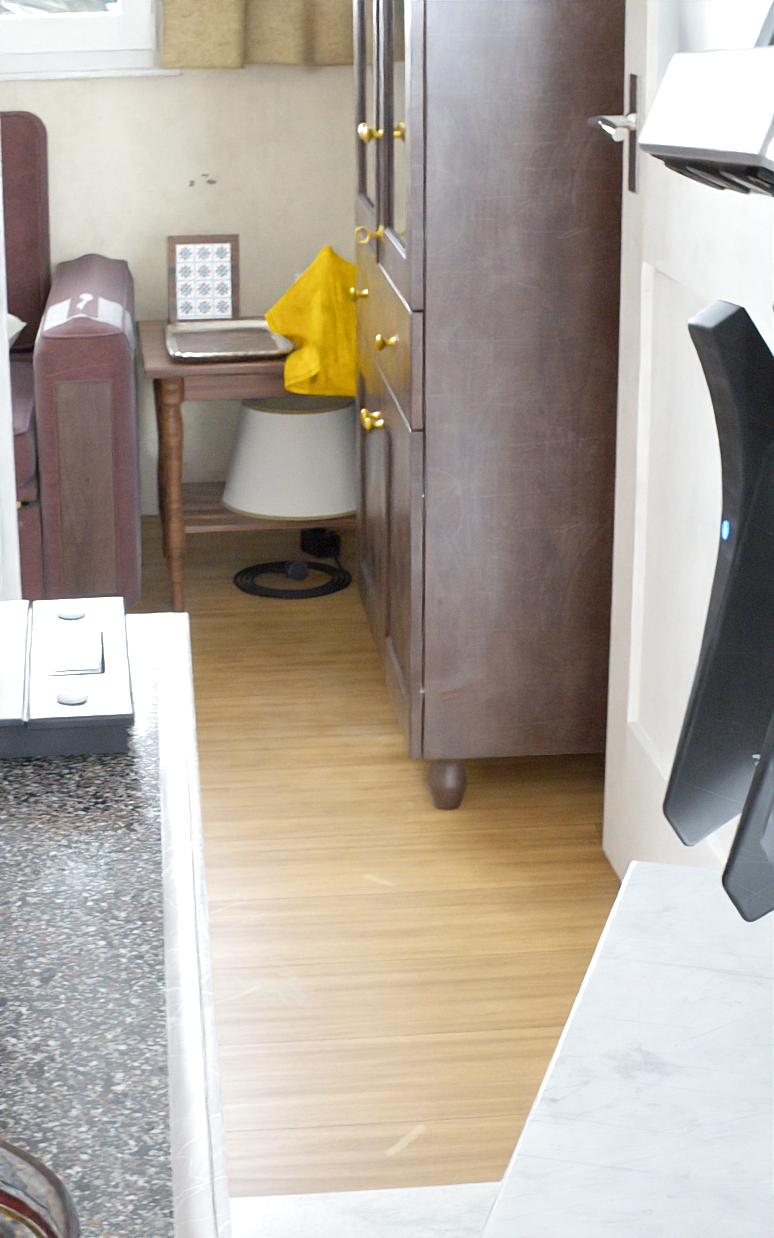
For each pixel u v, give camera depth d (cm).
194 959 77.2
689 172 45.6
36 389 357.4
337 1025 250.2
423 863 292.7
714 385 48.0
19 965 76.8
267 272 442.9
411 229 279.2
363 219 342.4
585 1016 75.5
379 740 335.4
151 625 112.9
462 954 267.3
